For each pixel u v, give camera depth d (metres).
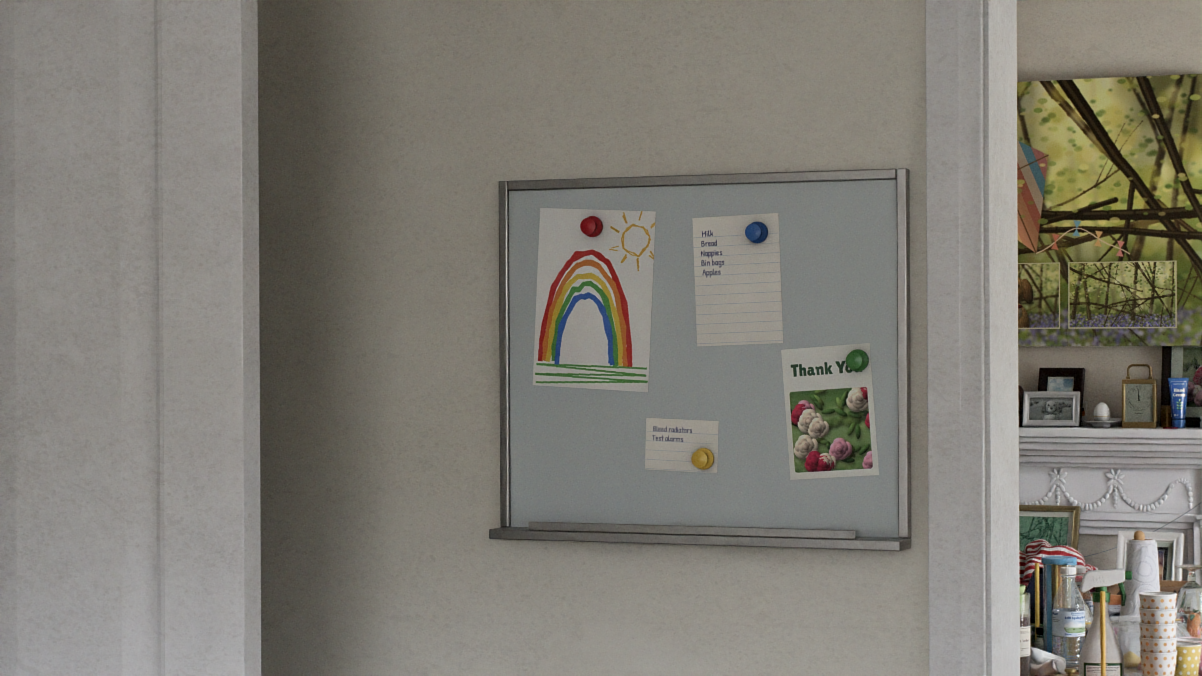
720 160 3.007
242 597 2.759
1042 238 6.889
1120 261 6.805
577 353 3.069
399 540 3.176
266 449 3.251
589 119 3.073
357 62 3.198
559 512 3.079
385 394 3.183
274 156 3.245
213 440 2.773
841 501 2.939
